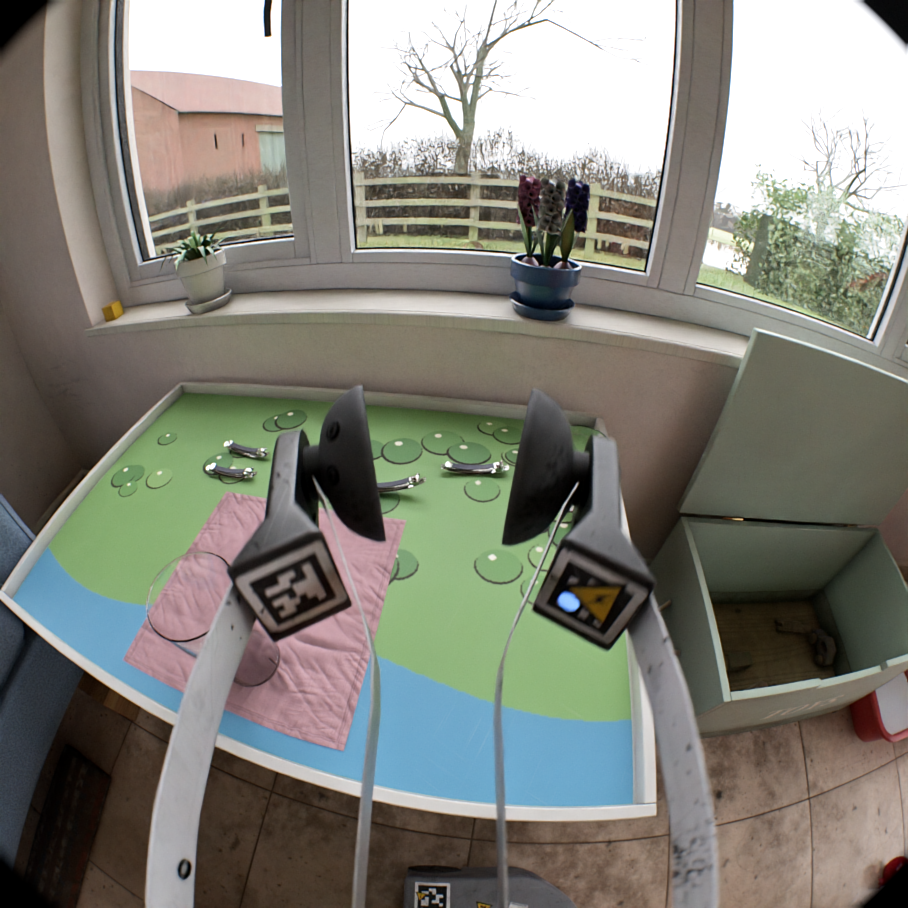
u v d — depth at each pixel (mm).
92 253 649
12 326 735
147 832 448
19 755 282
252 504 520
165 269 738
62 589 369
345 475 80
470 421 679
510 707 331
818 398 528
